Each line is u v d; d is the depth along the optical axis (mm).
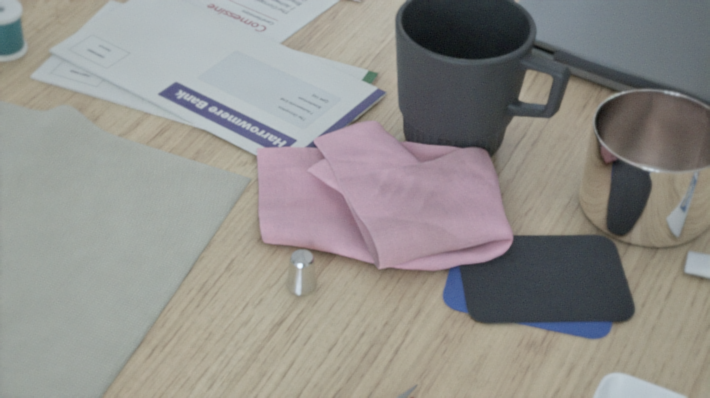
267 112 919
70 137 883
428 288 799
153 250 813
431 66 823
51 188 852
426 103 845
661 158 889
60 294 781
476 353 760
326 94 937
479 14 886
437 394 735
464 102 835
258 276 801
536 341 769
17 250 808
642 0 1023
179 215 839
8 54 958
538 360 758
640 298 800
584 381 747
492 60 815
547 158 900
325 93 938
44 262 801
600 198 831
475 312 780
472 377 746
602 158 816
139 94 929
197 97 929
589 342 770
